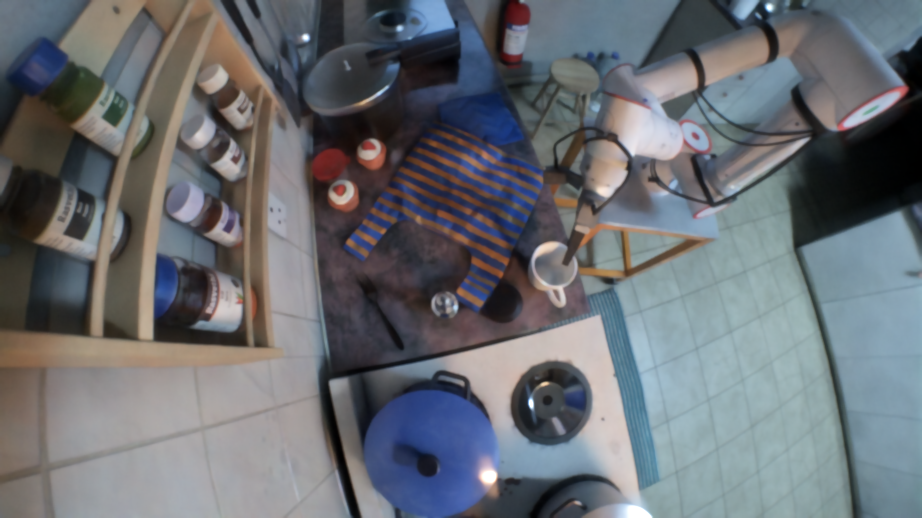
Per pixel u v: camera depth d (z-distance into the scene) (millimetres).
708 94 1478
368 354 608
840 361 1279
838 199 1781
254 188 341
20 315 88
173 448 189
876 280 1026
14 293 86
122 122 146
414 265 660
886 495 854
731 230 1663
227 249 318
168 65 205
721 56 361
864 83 221
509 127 750
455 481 404
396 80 610
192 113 295
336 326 623
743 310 1513
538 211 696
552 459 544
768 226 1679
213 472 223
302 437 416
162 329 218
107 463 126
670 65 408
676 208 817
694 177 642
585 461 540
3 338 59
